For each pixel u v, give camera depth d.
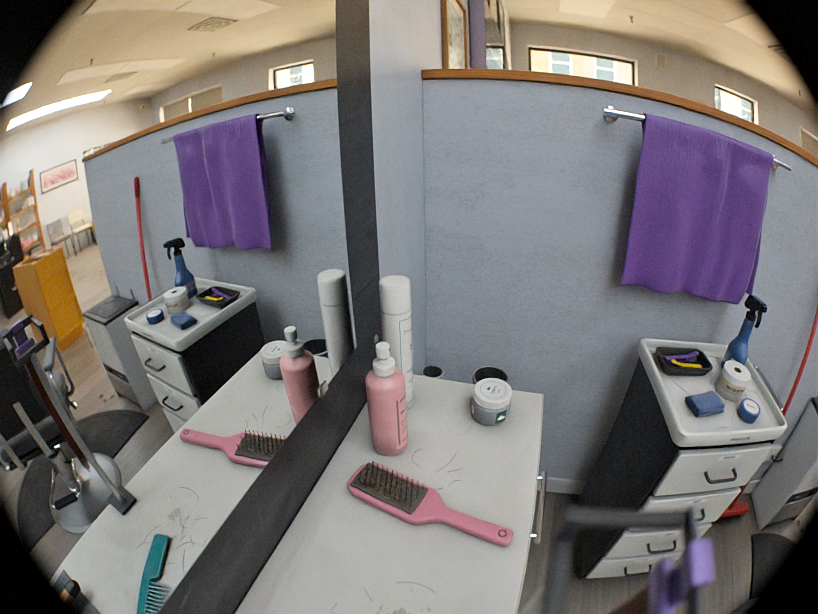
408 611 0.345
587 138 0.806
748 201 0.633
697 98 3.653
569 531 0.142
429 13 0.837
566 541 0.145
